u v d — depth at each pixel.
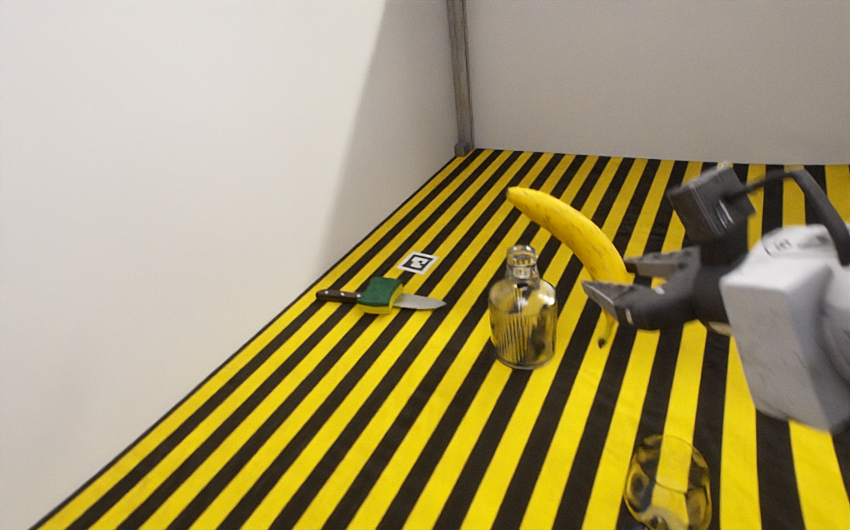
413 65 1.325
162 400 0.845
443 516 0.640
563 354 0.841
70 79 0.653
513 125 1.558
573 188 1.332
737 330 0.316
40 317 0.670
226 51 0.832
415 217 1.320
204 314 0.885
